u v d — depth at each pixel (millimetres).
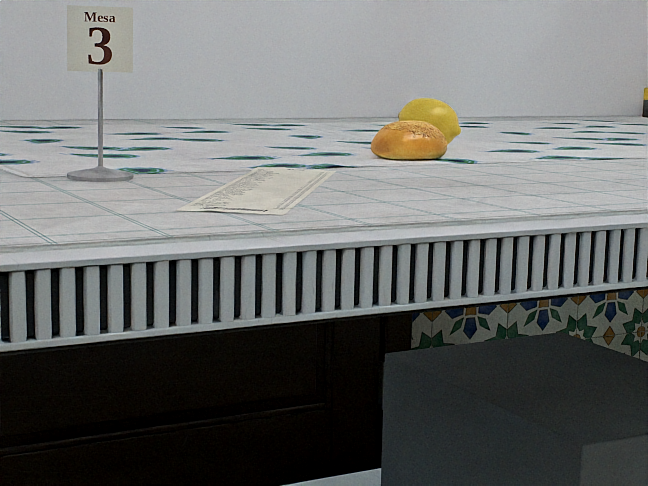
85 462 2079
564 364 1439
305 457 2303
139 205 747
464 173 1000
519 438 1231
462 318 2441
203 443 2188
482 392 1311
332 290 642
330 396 2314
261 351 2223
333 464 2338
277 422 2259
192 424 2174
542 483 1200
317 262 638
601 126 1742
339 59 1808
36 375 2015
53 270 567
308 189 851
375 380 2355
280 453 2274
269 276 621
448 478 1358
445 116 1222
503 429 1255
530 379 1368
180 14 1671
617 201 826
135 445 2121
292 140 1322
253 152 1150
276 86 1763
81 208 727
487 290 694
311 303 637
